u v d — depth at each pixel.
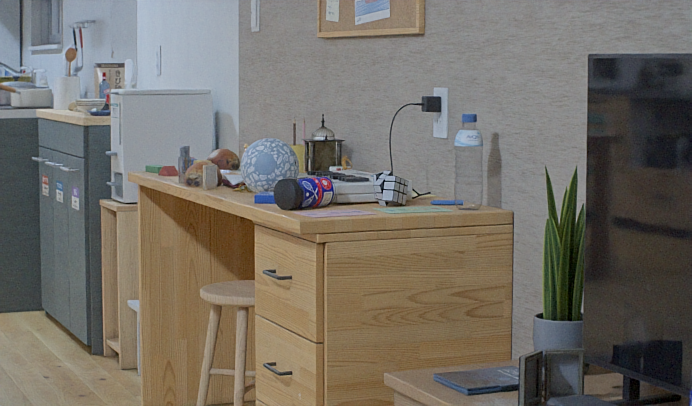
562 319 2.636
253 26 4.519
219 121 4.913
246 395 4.306
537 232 2.951
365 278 2.911
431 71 3.382
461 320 3.010
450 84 3.293
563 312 2.635
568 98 2.819
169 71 5.476
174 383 4.210
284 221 2.919
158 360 4.183
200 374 4.240
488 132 3.132
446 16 3.298
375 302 2.925
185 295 4.200
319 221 2.859
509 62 3.034
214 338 3.832
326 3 3.940
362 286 2.910
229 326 4.264
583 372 2.433
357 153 3.809
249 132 4.620
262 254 3.173
